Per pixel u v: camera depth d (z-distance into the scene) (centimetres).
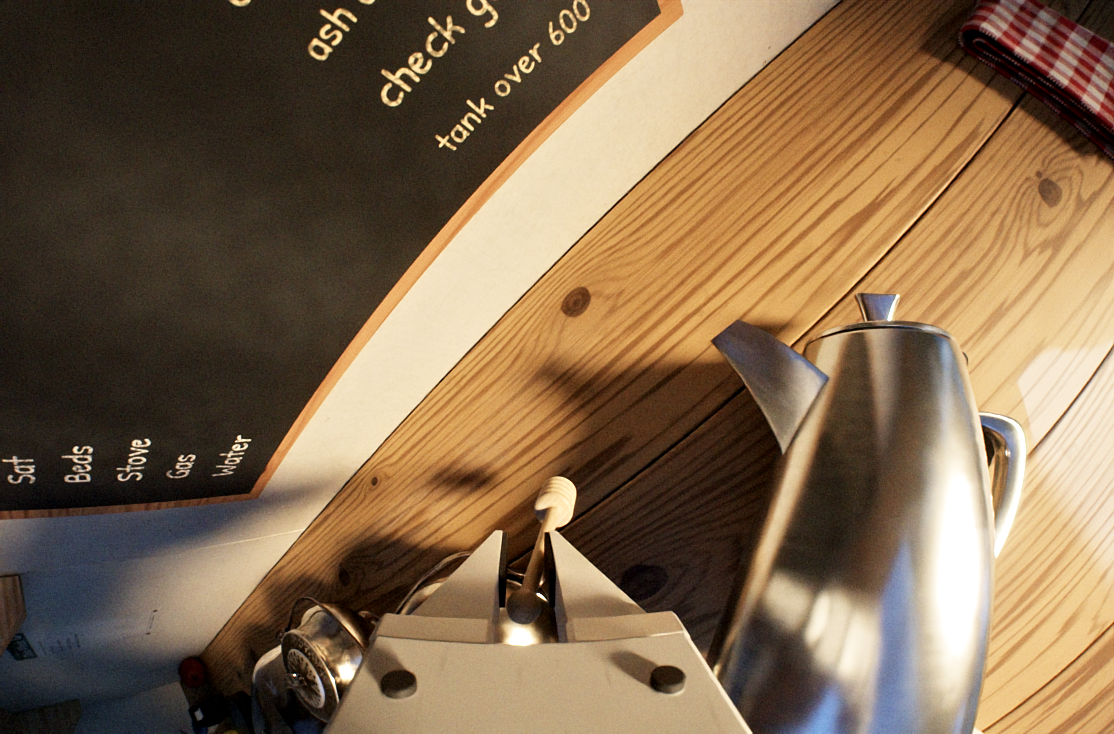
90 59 5.7
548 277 30.0
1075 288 13.4
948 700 7.5
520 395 30.0
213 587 38.9
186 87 8.3
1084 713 8.2
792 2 19.7
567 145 21.5
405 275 21.1
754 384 16.6
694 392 24.5
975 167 16.9
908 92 19.0
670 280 25.9
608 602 9.8
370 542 35.9
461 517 31.3
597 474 26.8
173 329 14.0
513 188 21.9
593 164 23.9
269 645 45.2
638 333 26.5
